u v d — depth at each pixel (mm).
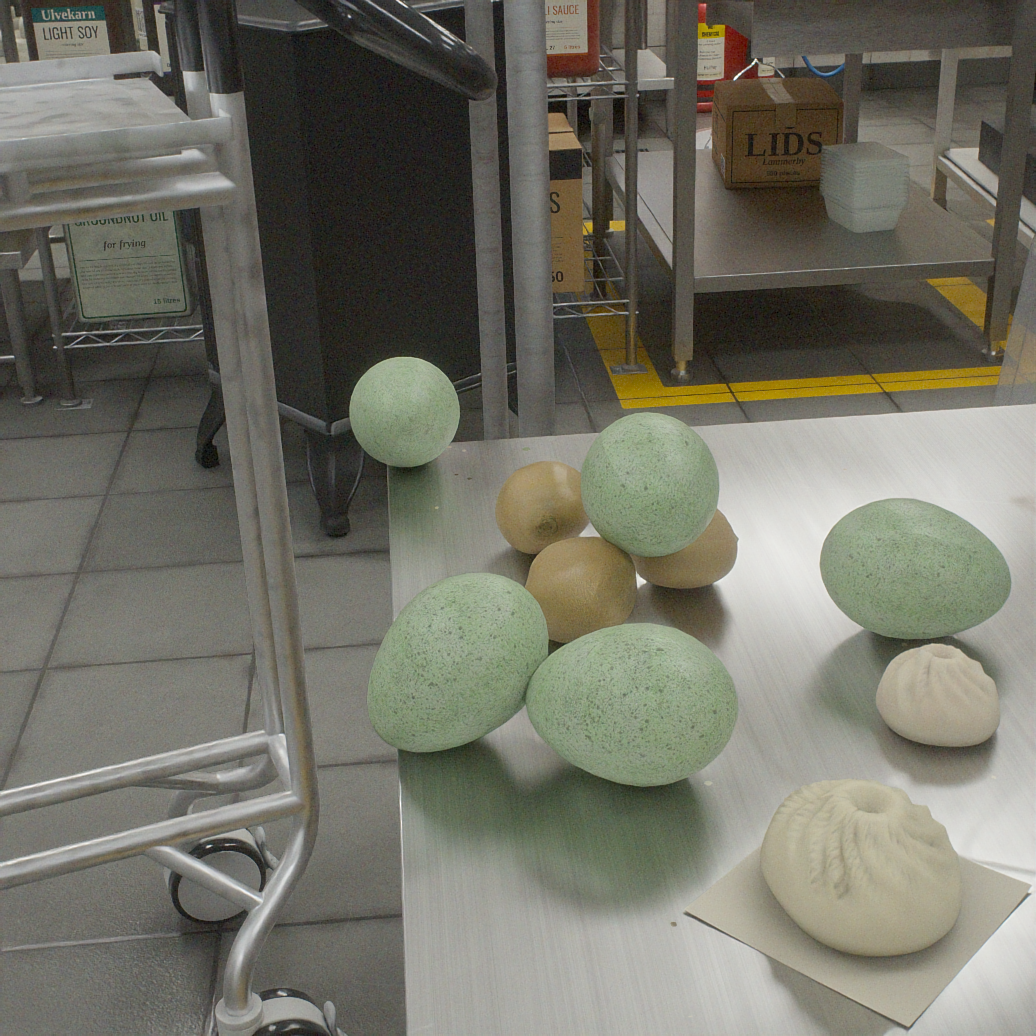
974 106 5579
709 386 3140
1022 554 723
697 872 522
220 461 2874
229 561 2502
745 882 516
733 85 3851
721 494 793
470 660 560
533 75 909
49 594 2420
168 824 1421
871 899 469
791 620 674
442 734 571
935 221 3393
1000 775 566
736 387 3130
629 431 642
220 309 1355
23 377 3135
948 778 566
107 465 2874
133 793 1933
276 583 1354
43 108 1240
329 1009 1459
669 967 481
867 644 654
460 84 1119
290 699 1406
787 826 494
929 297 3614
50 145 1044
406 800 564
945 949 484
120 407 3141
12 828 1876
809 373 3189
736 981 475
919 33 3004
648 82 5178
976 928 492
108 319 3120
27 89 1322
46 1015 1588
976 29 3011
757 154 3675
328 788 1930
